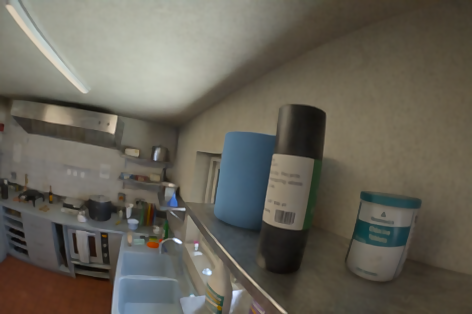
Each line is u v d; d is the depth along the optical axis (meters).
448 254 0.147
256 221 0.364
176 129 2.841
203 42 0.595
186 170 1.843
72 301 1.135
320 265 0.229
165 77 0.951
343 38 0.421
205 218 0.393
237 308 0.492
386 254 0.169
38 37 0.339
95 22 0.424
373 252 0.181
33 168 1.728
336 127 0.434
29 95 1.305
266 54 0.627
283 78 0.660
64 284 1.310
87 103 1.732
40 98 1.482
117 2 0.353
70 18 0.359
